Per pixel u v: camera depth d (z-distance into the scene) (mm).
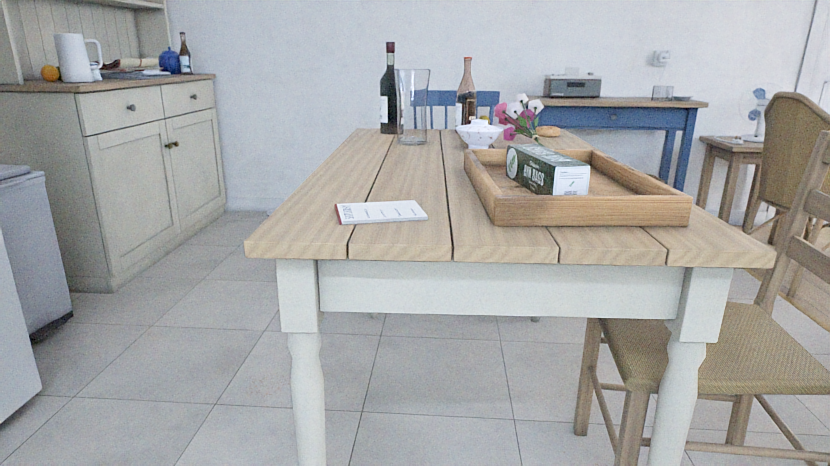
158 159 2636
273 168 3442
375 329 2045
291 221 874
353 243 778
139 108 2448
